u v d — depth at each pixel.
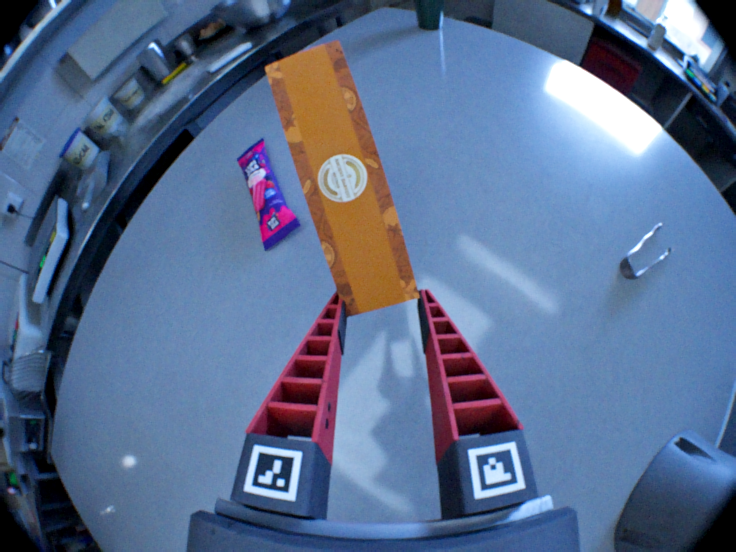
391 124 0.381
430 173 0.344
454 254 0.308
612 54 0.593
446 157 0.349
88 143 0.555
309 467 0.059
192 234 0.382
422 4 0.403
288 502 0.050
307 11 0.605
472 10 1.177
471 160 0.342
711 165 0.519
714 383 0.158
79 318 0.741
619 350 0.236
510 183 0.323
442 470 0.070
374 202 0.114
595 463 0.200
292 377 0.087
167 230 0.398
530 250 0.294
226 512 0.051
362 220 0.116
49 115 0.374
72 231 0.490
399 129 0.376
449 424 0.069
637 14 0.404
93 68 0.405
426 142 0.361
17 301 0.423
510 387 0.255
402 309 0.299
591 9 0.493
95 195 0.487
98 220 0.465
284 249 0.344
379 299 0.127
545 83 0.377
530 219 0.305
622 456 0.190
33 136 0.348
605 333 0.247
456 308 0.290
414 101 0.392
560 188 0.310
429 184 0.340
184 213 0.400
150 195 0.442
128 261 0.401
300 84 0.098
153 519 0.244
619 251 0.270
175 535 0.234
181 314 0.343
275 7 0.547
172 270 0.369
